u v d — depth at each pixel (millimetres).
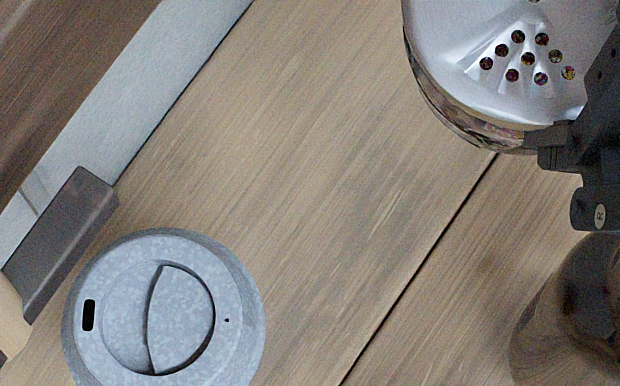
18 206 527
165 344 491
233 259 509
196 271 490
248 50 634
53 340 609
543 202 629
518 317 620
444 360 616
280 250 620
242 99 630
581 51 386
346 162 627
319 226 622
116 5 429
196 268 491
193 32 592
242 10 637
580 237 627
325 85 633
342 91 632
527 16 387
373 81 634
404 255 622
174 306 493
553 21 386
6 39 369
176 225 619
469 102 389
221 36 633
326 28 637
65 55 417
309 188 625
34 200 547
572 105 387
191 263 491
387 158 628
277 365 612
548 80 388
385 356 615
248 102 630
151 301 493
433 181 628
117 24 440
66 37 408
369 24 638
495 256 624
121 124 582
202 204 621
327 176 626
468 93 389
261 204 623
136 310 498
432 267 622
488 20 388
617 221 343
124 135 595
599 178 366
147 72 570
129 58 539
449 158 630
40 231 372
